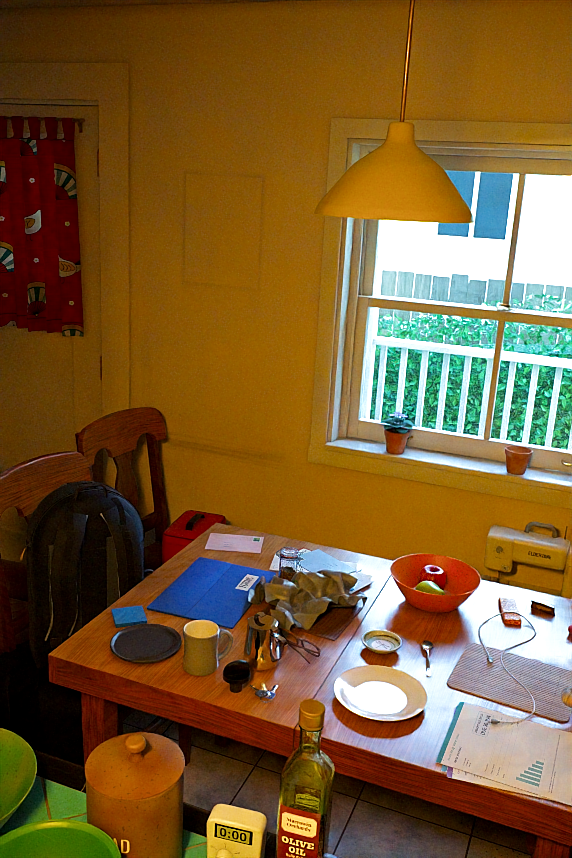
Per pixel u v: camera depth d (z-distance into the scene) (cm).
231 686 174.4
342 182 167.5
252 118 277.7
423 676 184.2
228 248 292.9
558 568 258.4
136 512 226.9
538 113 244.5
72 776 123.9
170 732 276.2
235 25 271.9
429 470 283.9
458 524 286.6
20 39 303.1
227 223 290.7
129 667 181.5
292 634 191.4
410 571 223.7
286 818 99.2
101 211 306.7
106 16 288.1
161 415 305.3
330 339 285.6
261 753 268.5
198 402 313.6
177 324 308.5
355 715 169.3
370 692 176.1
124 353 318.6
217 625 182.1
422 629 203.9
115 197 303.0
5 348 343.8
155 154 294.4
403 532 295.2
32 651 227.1
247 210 286.6
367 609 212.1
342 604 205.2
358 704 171.8
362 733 163.8
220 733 171.7
